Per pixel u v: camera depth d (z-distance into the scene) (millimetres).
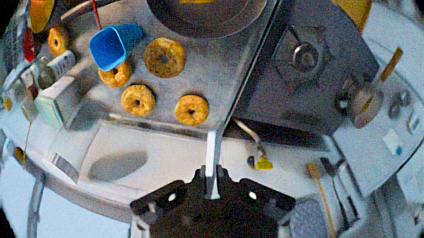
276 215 86
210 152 142
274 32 282
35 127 201
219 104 368
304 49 283
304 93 407
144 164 314
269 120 480
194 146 400
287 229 283
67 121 180
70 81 235
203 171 155
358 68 330
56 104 185
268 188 113
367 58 295
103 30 135
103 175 251
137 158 317
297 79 336
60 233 139
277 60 318
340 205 340
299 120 493
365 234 257
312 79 366
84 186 232
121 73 255
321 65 333
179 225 72
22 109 129
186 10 208
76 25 166
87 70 253
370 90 278
